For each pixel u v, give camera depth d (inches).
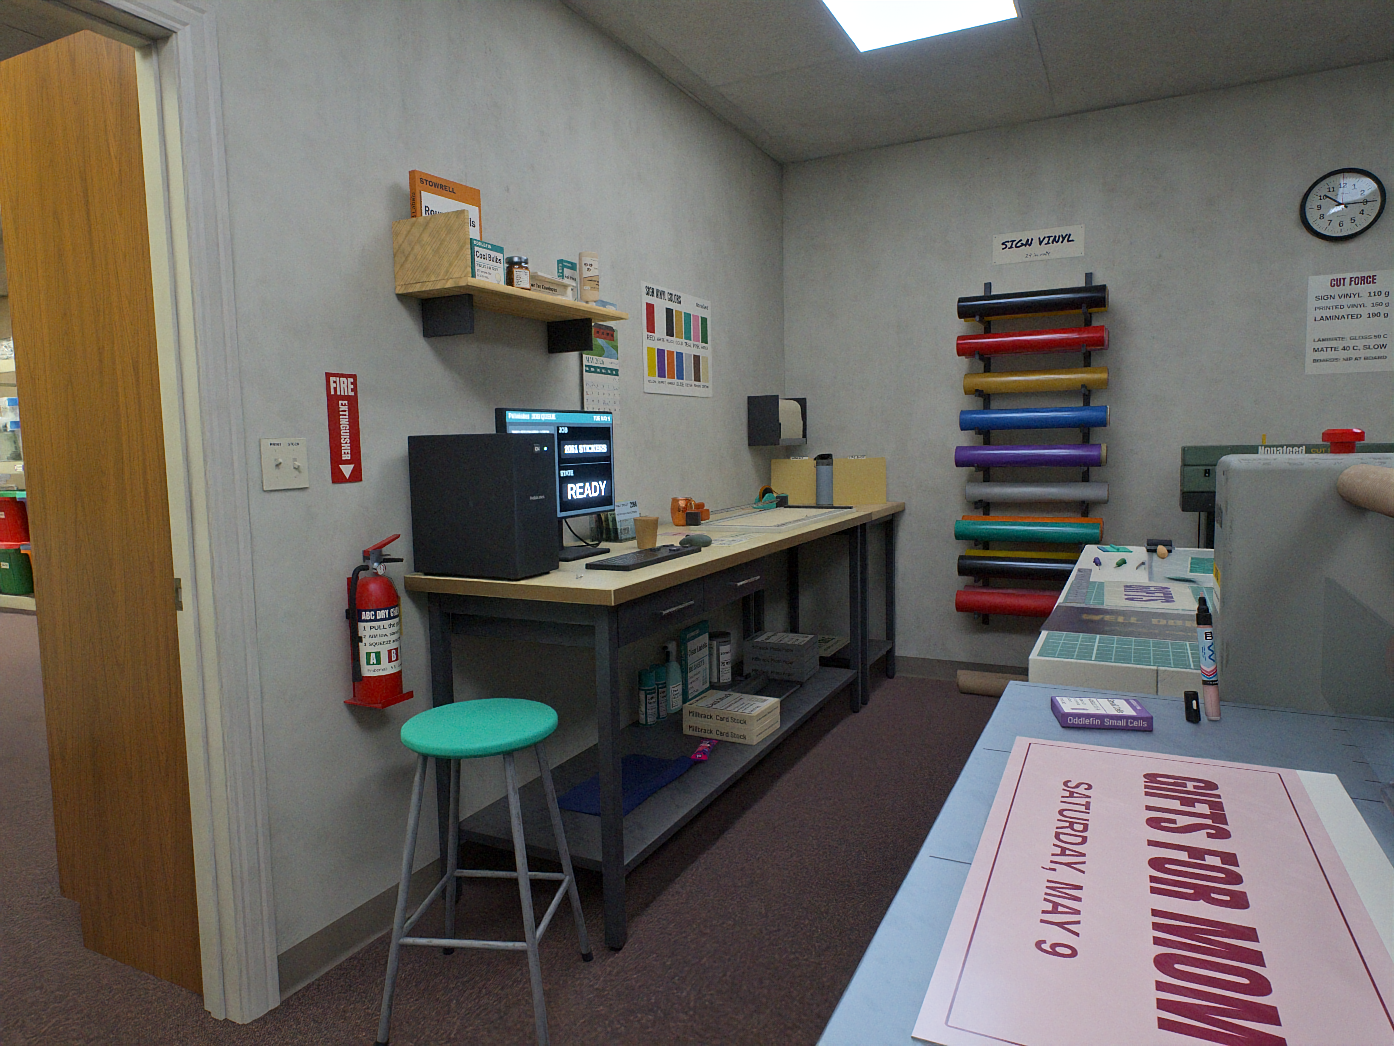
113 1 63.76
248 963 74.89
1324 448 136.40
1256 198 145.61
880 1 114.49
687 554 100.40
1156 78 141.86
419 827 93.01
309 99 79.21
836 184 176.65
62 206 78.21
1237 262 147.53
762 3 114.39
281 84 76.64
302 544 79.38
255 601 75.28
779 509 153.27
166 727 77.94
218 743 73.01
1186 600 67.46
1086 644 54.36
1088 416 149.26
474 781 100.59
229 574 72.44
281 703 77.75
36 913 93.72
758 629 167.78
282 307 77.10
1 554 273.13
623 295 127.30
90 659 82.31
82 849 85.65
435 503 87.50
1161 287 152.78
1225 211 147.68
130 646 79.31
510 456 82.83
